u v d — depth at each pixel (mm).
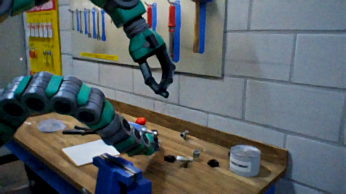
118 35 1895
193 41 1388
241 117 1334
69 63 2448
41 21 2680
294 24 1114
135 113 1862
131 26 636
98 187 854
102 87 2136
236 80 1327
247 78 1287
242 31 1275
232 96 1353
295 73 1135
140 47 641
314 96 1097
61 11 2430
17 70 3077
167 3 1552
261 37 1215
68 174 1113
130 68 1870
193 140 1486
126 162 873
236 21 1288
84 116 835
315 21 1060
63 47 2486
